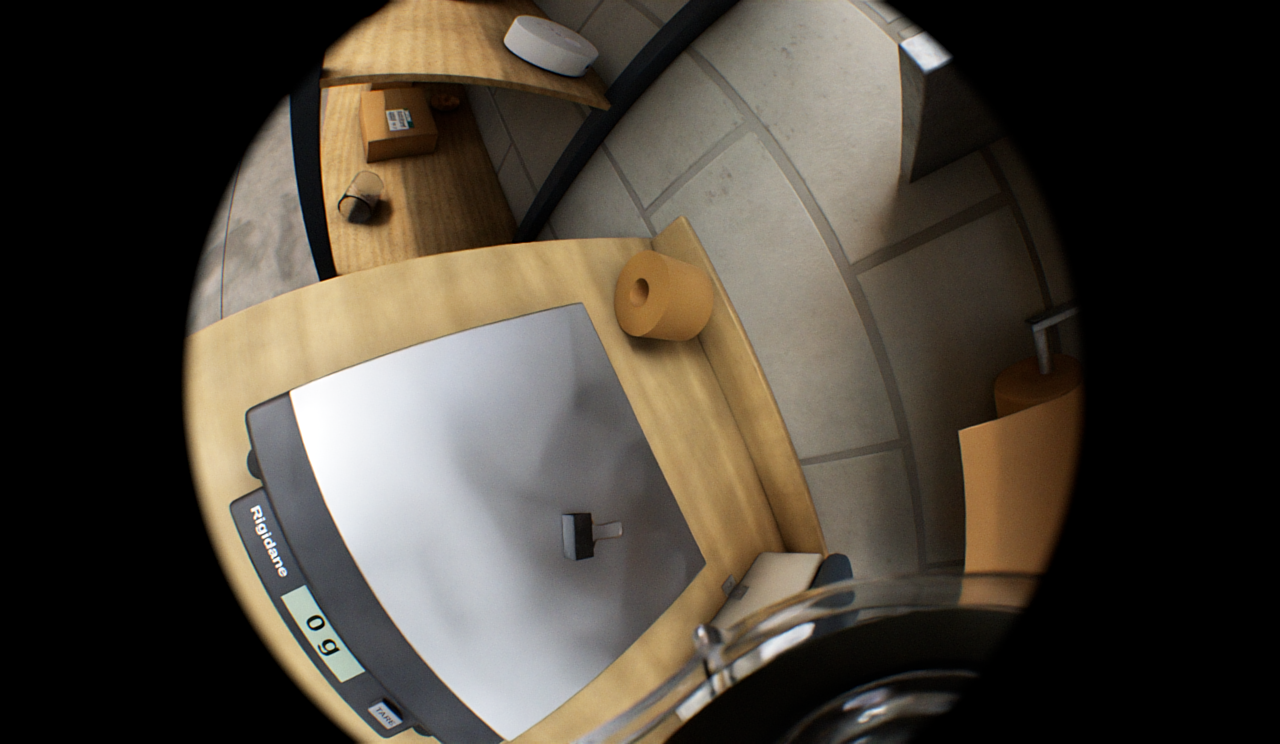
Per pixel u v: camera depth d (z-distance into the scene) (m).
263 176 0.581
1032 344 0.170
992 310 0.200
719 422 0.443
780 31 0.221
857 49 0.179
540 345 0.251
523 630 0.176
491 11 0.299
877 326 0.306
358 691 0.097
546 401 0.241
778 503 0.455
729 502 0.411
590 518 0.218
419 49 0.197
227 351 0.117
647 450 0.288
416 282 0.241
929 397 0.280
